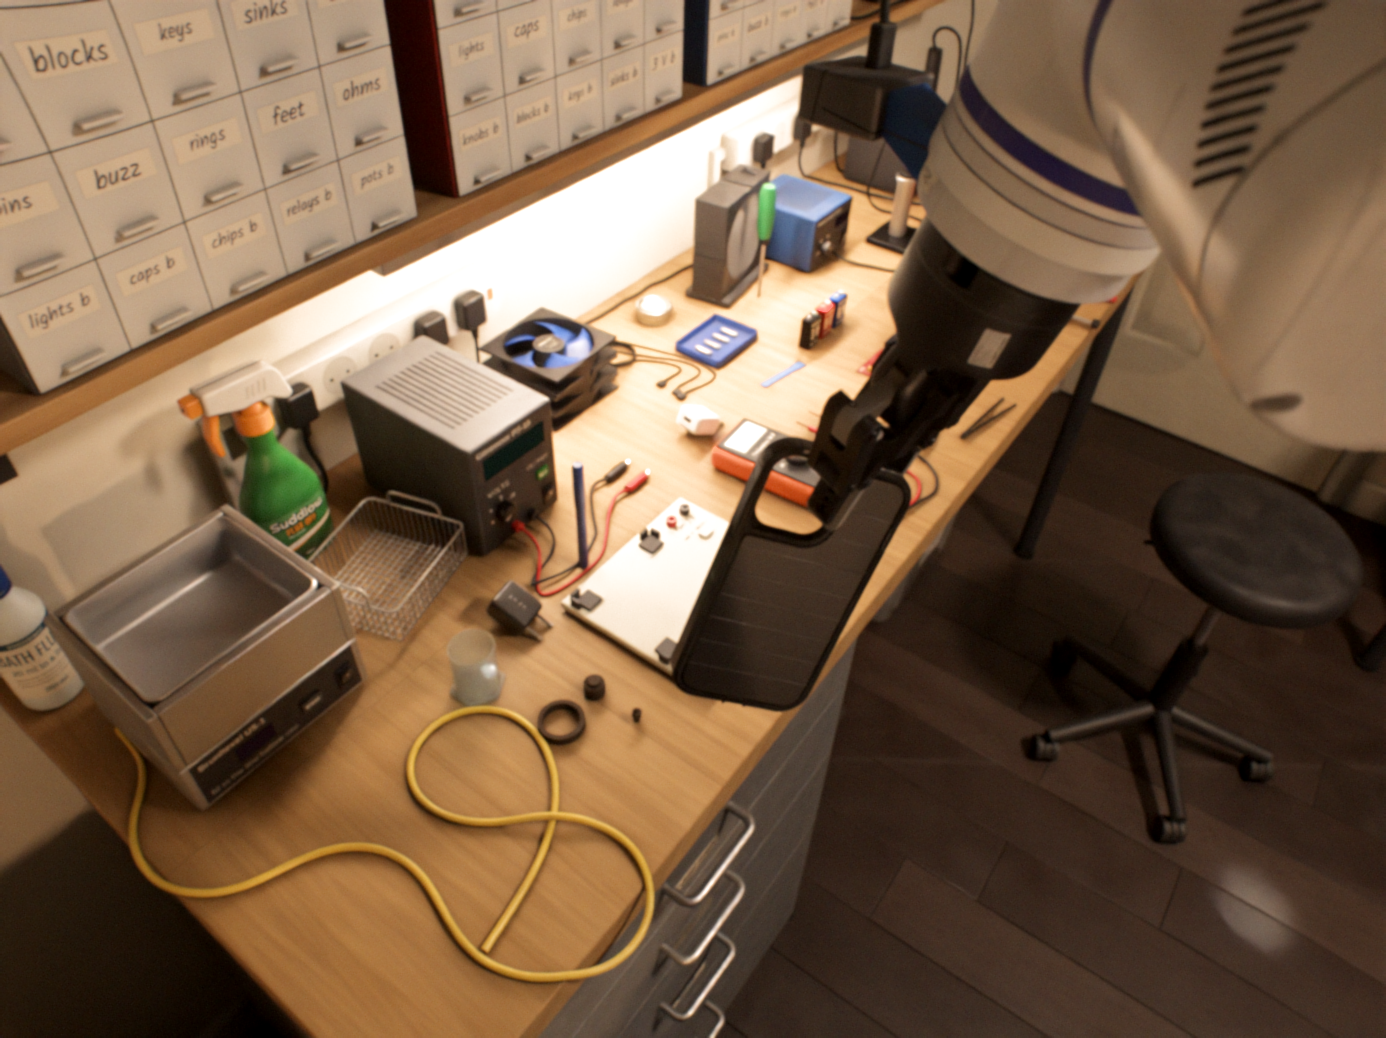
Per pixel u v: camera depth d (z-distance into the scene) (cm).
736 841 85.9
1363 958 155.9
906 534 103.4
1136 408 262.4
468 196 84.7
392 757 81.3
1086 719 179.2
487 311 114.3
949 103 35.7
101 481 86.7
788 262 146.2
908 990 150.5
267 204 69.1
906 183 146.6
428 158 83.5
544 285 126.5
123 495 89.2
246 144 65.7
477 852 75.2
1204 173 20.6
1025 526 218.8
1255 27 20.0
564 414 116.7
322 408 100.1
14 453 78.9
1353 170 17.0
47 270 58.4
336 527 101.9
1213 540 147.8
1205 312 21.2
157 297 65.2
